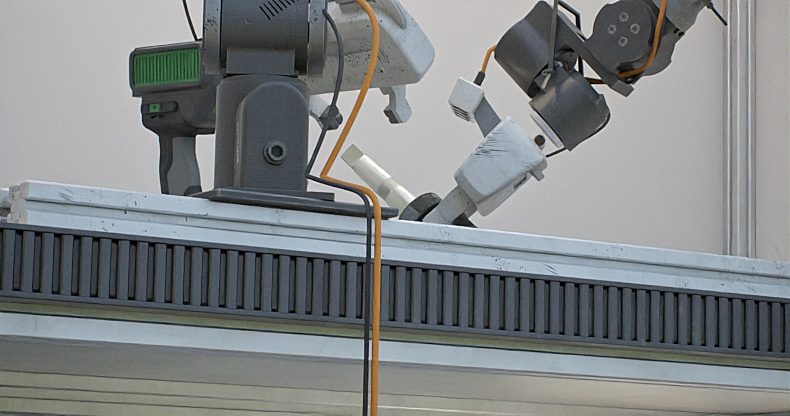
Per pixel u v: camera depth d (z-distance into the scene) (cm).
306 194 150.2
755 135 291.4
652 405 267.0
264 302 143.7
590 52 206.1
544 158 200.2
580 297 157.1
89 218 142.5
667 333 160.8
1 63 239.8
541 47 207.8
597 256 163.6
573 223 277.9
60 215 141.4
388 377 229.3
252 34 154.5
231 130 153.9
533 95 210.5
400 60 192.4
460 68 271.3
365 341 144.0
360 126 262.9
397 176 264.9
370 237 144.9
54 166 241.8
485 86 273.0
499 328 153.6
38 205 141.3
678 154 287.9
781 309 167.1
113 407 236.8
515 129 199.8
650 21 202.8
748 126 290.9
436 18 270.3
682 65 289.8
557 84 206.7
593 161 280.6
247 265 143.3
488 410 261.9
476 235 158.0
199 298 141.3
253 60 154.8
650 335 160.1
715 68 292.8
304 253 145.5
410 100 267.0
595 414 270.1
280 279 144.5
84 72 244.9
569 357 161.0
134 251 139.5
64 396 235.0
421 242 156.2
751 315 165.1
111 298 138.9
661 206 285.6
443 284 151.2
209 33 154.3
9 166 239.1
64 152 242.6
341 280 147.2
